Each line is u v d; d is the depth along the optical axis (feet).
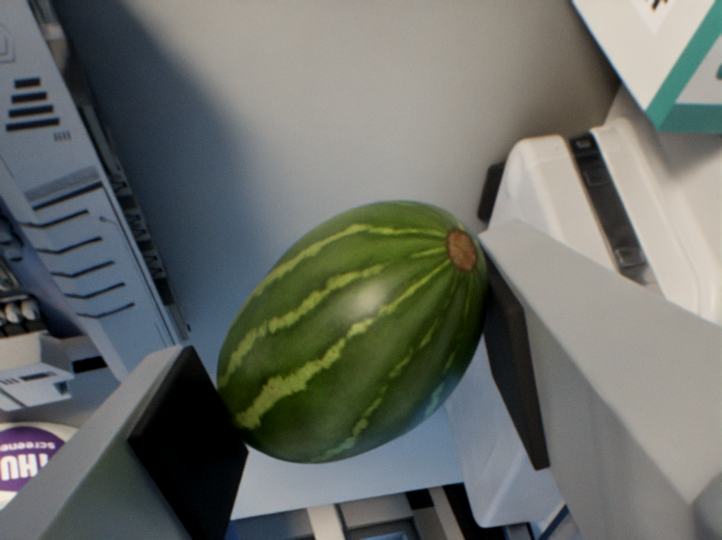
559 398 0.199
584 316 0.185
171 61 0.729
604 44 0.705
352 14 0.742
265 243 0.951
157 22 0.699
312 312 0.232
